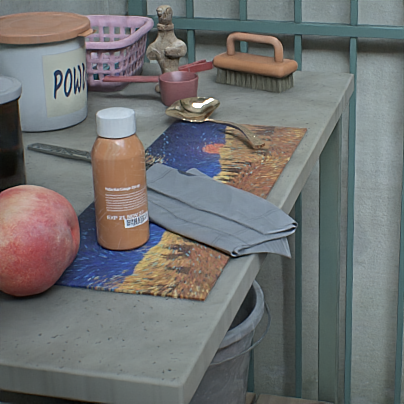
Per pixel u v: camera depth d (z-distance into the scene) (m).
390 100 1.640
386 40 1.608
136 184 0.873
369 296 1.770
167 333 0.761
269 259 1.790
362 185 1.702
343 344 1.814
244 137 1.178
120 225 0.878
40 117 1.200
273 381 1.875
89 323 0.776
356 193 1.709
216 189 0.999
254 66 1.357
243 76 1.380
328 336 1.555
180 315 0.786
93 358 0.728
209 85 1.395
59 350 0.739
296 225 0.957
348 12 1.607
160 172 1.045
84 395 0.719
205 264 0.864
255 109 1.289
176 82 1.282
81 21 1.228
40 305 0.803
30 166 1.100
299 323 1.774
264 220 0.941
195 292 0.816
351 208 1.677
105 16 1.478
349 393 1.800
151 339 0.752
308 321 1.815
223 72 1.394
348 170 1.655
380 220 1.716
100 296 0.817
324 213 1.486
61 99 1.203
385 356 1.803
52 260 0.790
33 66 1.175
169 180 1.029
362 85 1.642
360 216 1.722
